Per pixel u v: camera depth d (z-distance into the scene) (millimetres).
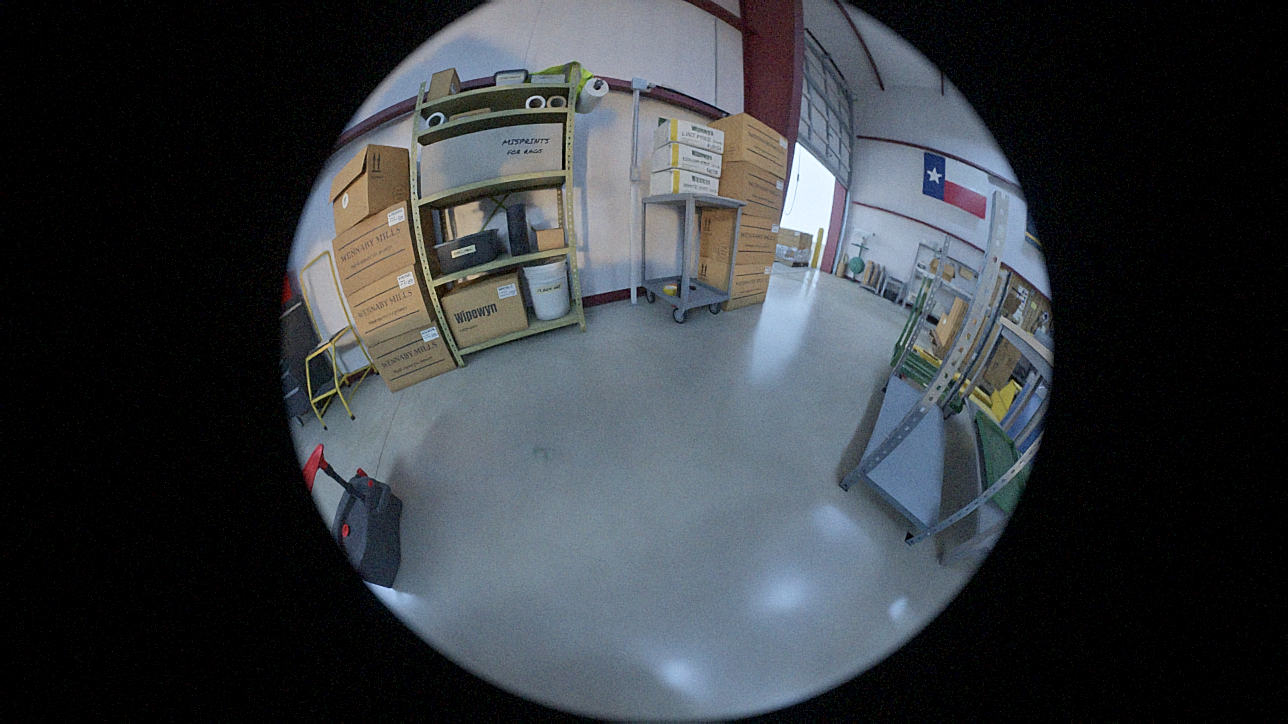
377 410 559
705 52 925
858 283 3886
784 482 611
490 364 1089
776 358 1262
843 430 771
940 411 595
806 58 996
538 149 754
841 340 1497
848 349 1379
